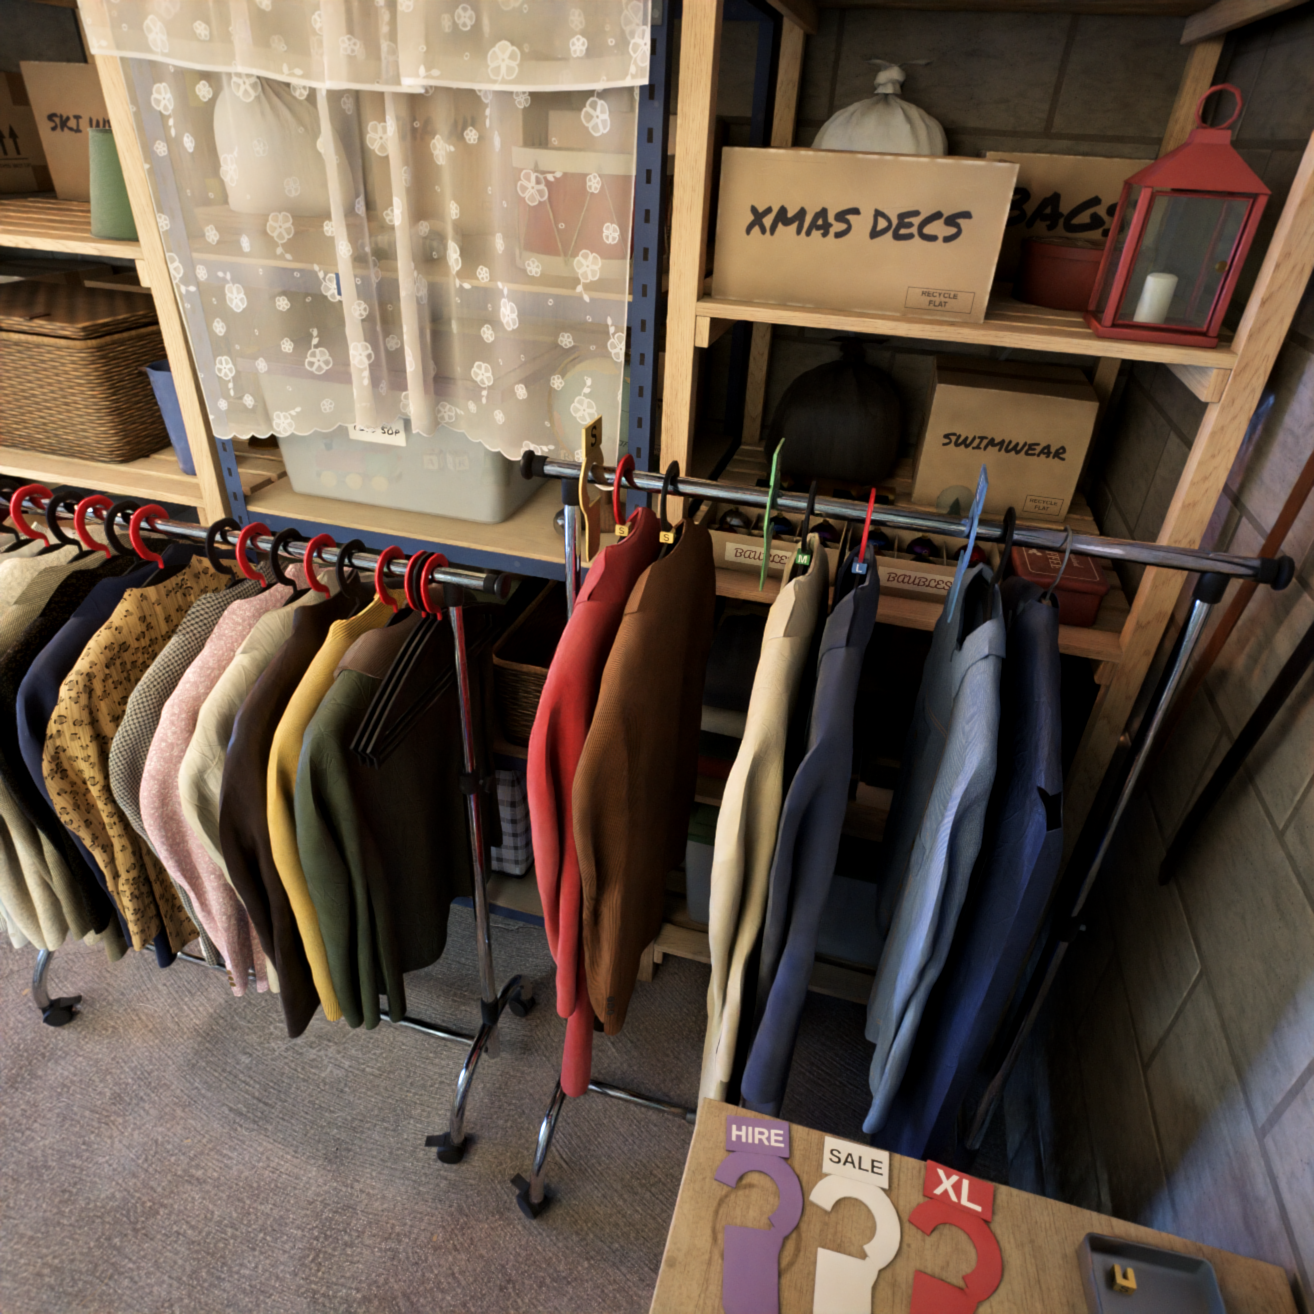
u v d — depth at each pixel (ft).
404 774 4.407
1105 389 6.284
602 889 3.642
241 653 4.019
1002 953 2.958
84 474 5.930
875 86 5.440
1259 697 3.540
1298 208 3.393
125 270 8.294
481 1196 5.455
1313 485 3.096
